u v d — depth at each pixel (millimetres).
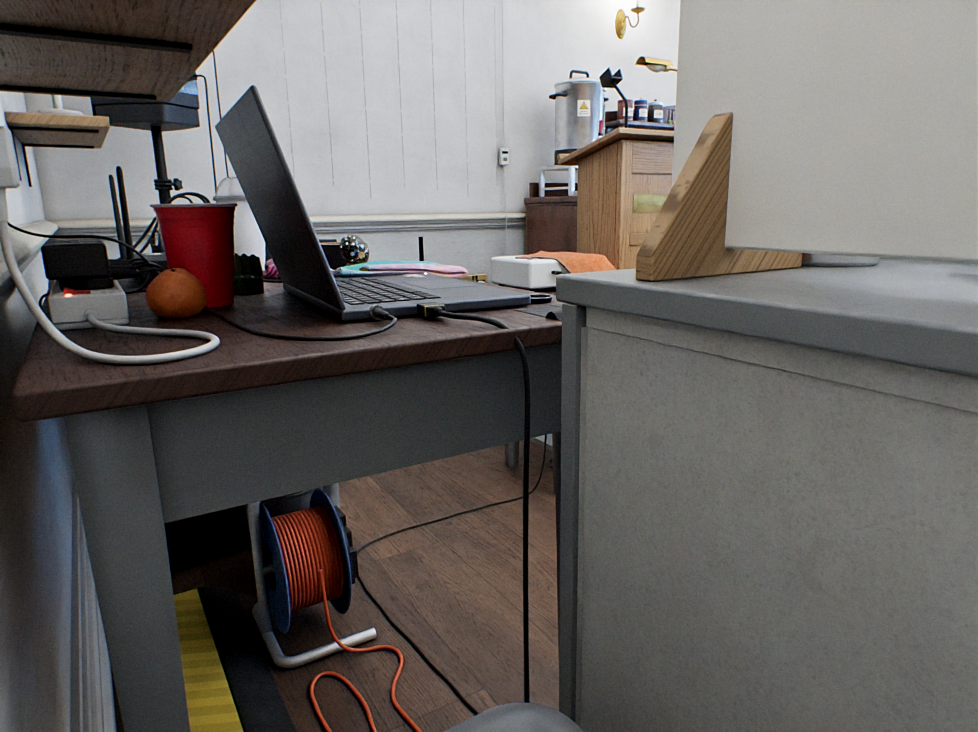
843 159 418
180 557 1652
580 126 3148
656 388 469
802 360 367
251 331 623
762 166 467
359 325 659
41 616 716
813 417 368
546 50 3329
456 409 661
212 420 538
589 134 3163
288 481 582
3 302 707
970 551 309
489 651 1338
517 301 758
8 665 505
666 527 480
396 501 2029
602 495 539
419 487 2129
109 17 577
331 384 586
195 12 565
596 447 537
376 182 2993
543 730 494
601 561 552
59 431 1401
